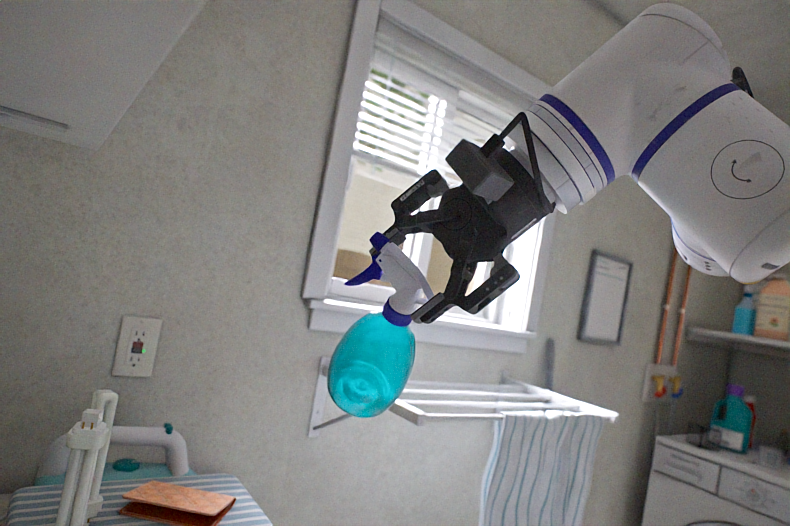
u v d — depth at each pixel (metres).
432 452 1.420
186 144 0.991
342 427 1.245
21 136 0.844
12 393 0.863
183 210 0.997
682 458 1.858
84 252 0.907
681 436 2.023
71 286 0.900
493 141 0.402
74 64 0.260
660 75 0.392
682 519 1.830
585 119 0.410
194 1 0.171
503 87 1.474
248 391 1.101
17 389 0.867
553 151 0.416
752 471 1.684
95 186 0.909
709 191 0.371
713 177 0.367
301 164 1.132
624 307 1.892
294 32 1.100
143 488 0.689
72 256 0.897
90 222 0.909
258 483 1.130
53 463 0.780
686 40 0.391
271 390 1.132
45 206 0.870
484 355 1.510
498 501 1.028
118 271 0.940
